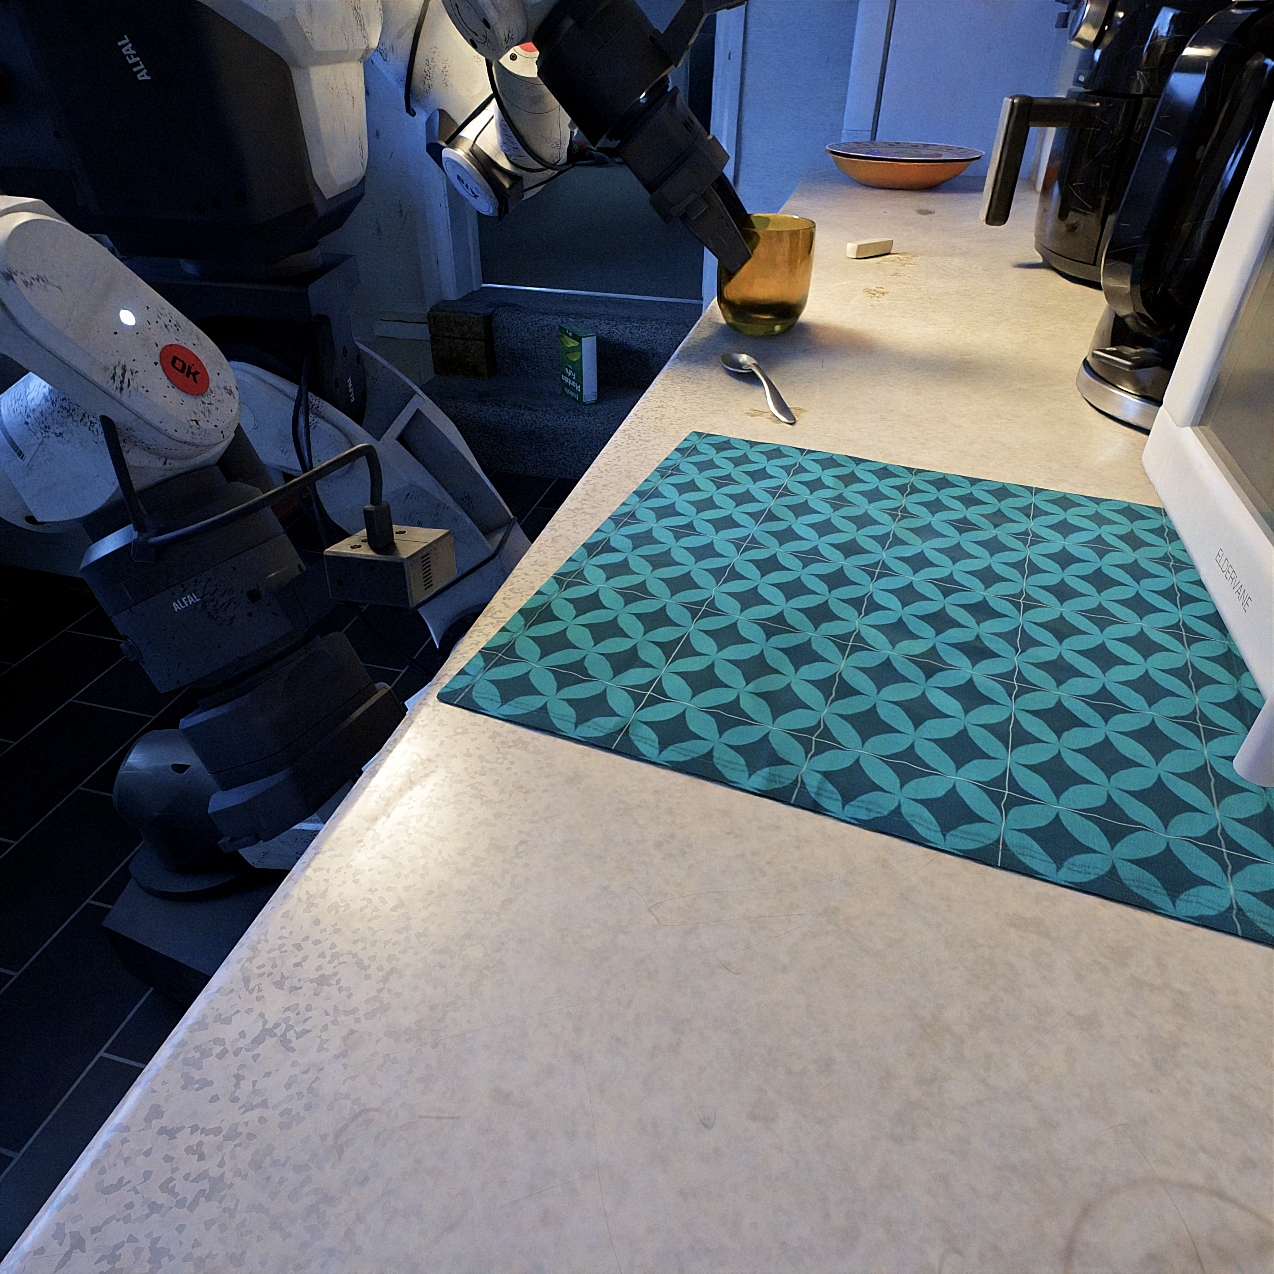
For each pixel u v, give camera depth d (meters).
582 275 3.048
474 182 0.866
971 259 1.003
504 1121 0.210
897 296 0.861
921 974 0.243
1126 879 0.270
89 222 0.694
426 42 0.833
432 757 0.313
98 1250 0.187
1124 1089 0.218
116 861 1.425
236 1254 0.186
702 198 0.668
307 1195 0.196
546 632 0.376
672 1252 0.188
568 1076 0.219
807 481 0.503
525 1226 0.191
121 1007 1.215
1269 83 0.476
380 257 2.752
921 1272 0.185
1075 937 0.254
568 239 3.557
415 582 0.371
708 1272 0.185
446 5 0.645
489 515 0.960
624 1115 0.211
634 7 0.637
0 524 2.030
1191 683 0.352
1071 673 0.356
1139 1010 0.235
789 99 2.239
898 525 0.460
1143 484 0.509
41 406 0.371
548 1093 0.215
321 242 2.774
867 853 0.279
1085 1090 0.217
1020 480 0.512
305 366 0.774
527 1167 0.201
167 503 0.388
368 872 0.271
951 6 1.507
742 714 0.332
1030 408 0.609
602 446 2.552
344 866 0.272
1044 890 0.268
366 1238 0.189
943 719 0.331
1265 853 0.279
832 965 0.245
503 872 0.271
